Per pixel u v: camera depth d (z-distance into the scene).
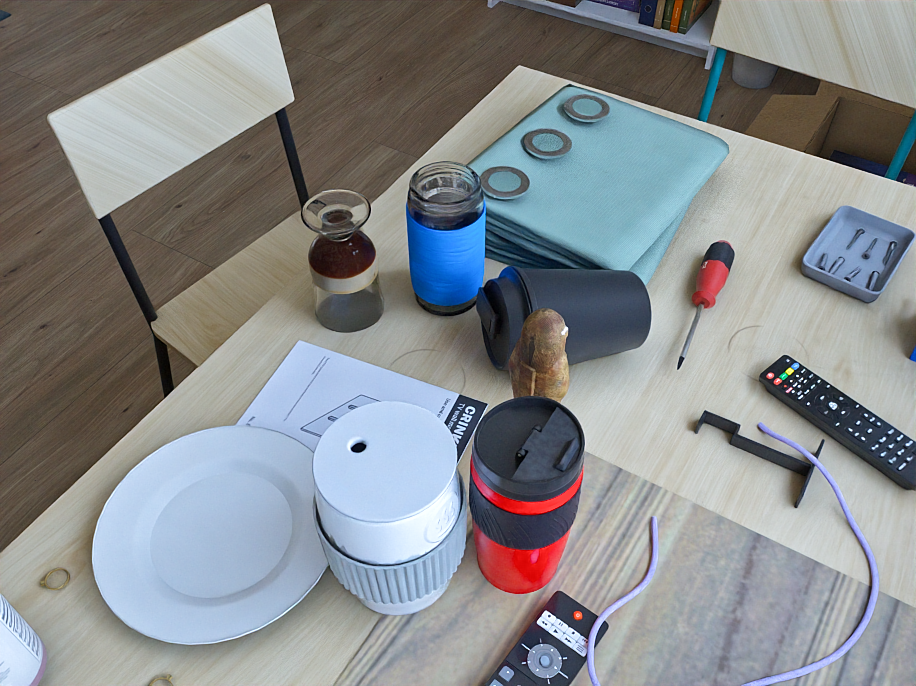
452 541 0.629
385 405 0.639
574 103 1.085
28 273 2.059
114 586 0.695
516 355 0.696
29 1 2.989
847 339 0.894
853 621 0.687
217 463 0.781
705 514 0.753
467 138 1.139
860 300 0.932
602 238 0.923
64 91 2.599
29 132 2.455
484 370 0.868
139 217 2.197
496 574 0.685
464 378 0.861
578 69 2.667
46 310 1.975
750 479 0.779
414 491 0.586
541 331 0.653
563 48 2.753
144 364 1.863
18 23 2.884
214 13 2.923
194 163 2.351
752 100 2.545
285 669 0.665
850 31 1.337
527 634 0.665
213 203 2.234
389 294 0.942
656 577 0.714
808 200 1.048
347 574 0.630
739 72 2.567
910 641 0.676
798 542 0.736
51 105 2.548
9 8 2.955
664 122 1.073
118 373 1.846
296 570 0.705
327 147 2.397
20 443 1.724
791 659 0.667
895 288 0.944
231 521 0.747
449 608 0.696
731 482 0.777
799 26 1.377
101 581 0.697
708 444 0.805
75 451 1.710
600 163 1.027
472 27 2.848
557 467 0.582
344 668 0.665
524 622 0.688
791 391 0.822
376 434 0.621
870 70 1.350
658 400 0.841
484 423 0.619
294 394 0.846
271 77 1.312
